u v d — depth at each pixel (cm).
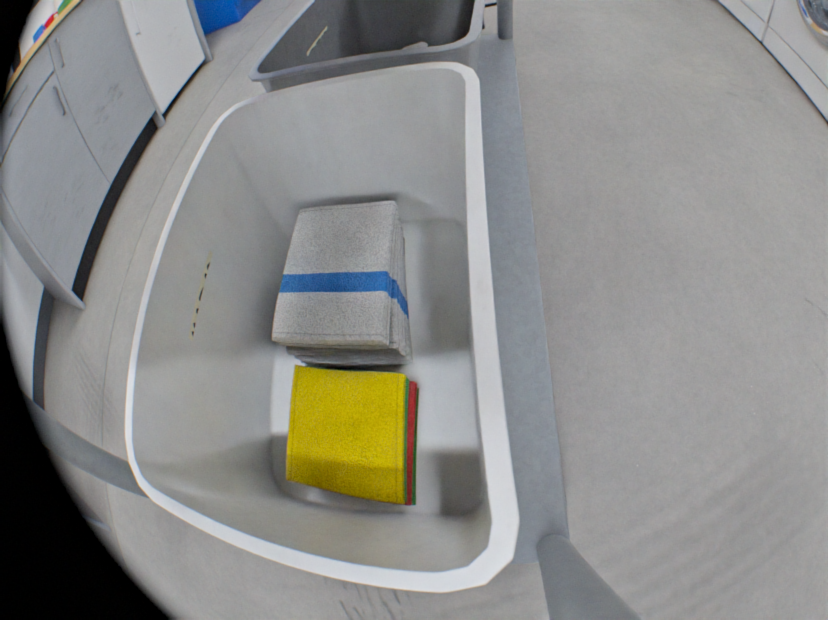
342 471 34.1
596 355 71.5
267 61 52.6
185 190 33.8
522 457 42.8
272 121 46.4
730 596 37.9
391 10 88.7
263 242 50.8
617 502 54.0
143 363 21.4
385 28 92.1
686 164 102.7
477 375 24.6
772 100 126.2
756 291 79.3
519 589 43.2
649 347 72.3
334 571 14.6
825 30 105.7
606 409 65.0
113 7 61.5
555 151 103.9
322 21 70.8
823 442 56.0
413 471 39.5
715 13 173.3
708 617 35.5
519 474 41.4
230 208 43.2
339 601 36.1
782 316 75.2
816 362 67.7
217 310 37.0
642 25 154.3
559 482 40.8
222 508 18.4
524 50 136.0
